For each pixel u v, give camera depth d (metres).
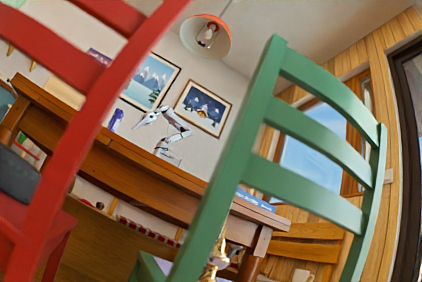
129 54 0.290
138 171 0.737
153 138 2.007
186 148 2.115
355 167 0.409
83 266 1.135
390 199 0.862
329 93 0.417
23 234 0.191
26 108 0.599
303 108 2.207
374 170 0.451
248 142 0.339
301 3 1.609
